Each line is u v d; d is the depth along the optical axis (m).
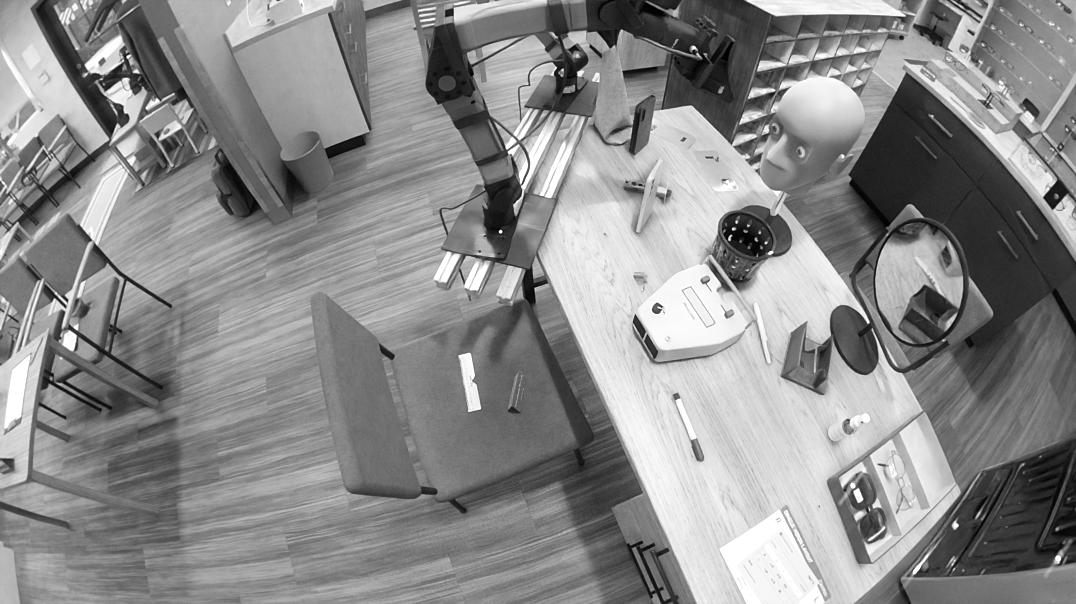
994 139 1.074
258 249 1.889
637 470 0.644
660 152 1.044
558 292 0.824
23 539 0.790
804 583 0.511
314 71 1.753
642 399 0.708
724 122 1.301
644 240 0.888
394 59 2.900
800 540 0.554
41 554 0.802
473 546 1.208
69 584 0.788
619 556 1.185
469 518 1.259
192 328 1.640
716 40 1.126
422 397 1.004
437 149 2.219
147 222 2.098
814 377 0.691
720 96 0.587
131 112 2.113
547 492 1.307
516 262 0.818
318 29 1.579
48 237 0.946
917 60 3.513
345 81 1.885
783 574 0.526
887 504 0.542
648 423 0.685
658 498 0.617
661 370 0.735
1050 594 0.329
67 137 2.316
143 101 2.196
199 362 1.542
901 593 0.964
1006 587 0.498
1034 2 1.054
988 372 1.404
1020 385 1.334
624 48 2.391
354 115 2.081
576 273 0.846
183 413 1.403
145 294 1.761
